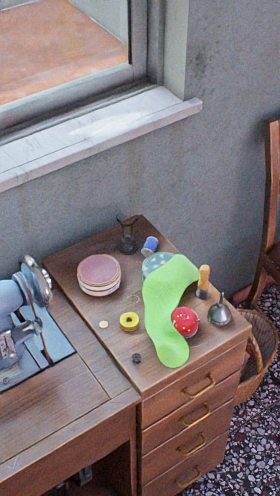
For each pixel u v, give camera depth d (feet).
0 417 4.283
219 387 5.117
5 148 4.845
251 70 5.567
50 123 5.023
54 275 5.081
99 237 5.380
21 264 4.409
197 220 6.509
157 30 5.088
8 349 4.373
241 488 6.462
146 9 5.071
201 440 5.627
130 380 4.456
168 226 6.279
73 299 4.911
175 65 5.185
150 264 4.967
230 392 5.324
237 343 4.808
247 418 7.007
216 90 5.462
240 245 7.334
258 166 6.551
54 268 5.134
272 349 7.066
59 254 5.241
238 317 4.794
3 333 4.281
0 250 5.135
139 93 5.377
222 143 5.965
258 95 5.837
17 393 4.411
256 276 7.163
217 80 5.392
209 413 5.081
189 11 4.749
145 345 4.614
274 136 5.950
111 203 5.571
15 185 4.672
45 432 4.208
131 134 5.047
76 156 4.848
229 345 4.712
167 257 5.019
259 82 5.731
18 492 4.357
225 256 7.289
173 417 4.948
